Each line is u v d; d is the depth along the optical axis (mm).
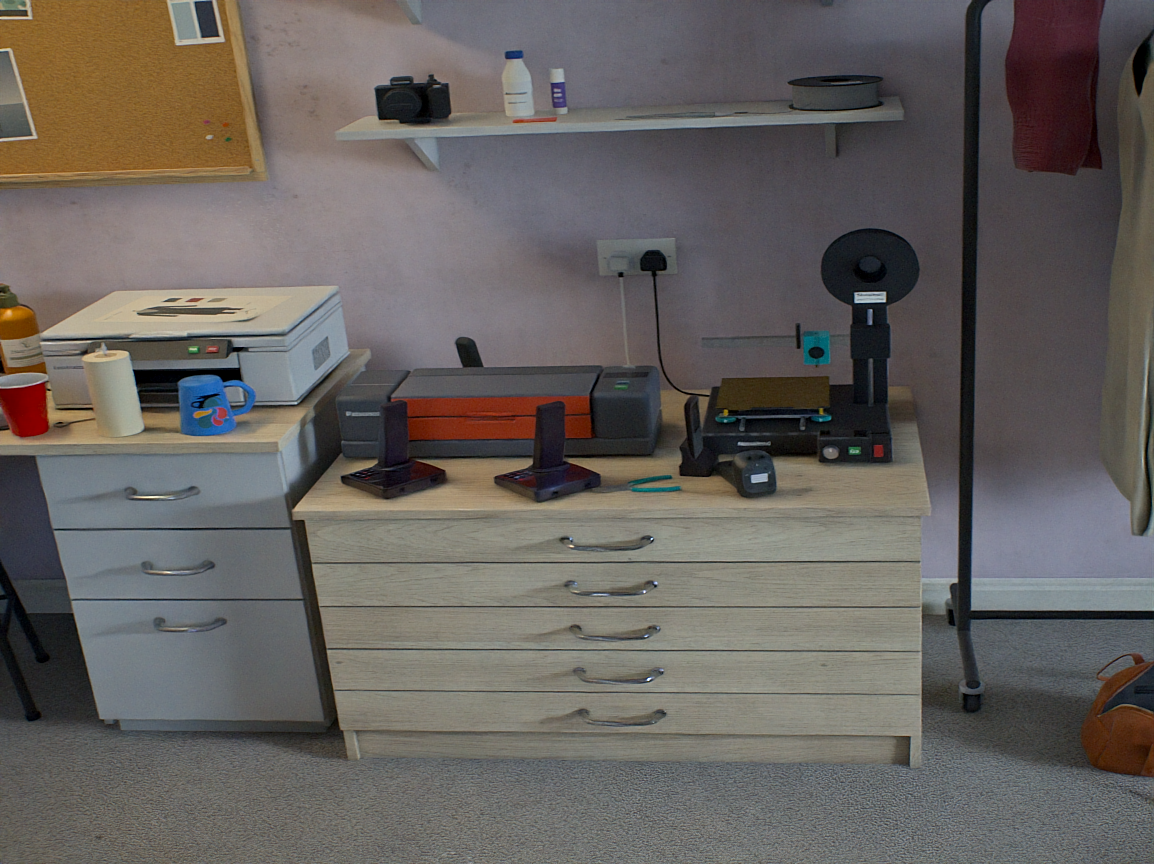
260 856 2771
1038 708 3124
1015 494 3424
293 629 3039
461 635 2902
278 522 2946
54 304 3484
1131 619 3206
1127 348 3087
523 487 2809
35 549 3751
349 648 2947
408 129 3015
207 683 3113
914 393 3354
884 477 2824
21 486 3684
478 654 2915
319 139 3266
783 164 3184
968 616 3241
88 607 3069
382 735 3051
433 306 3390
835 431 2906
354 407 3010
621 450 2987
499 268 3339
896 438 3019
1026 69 2780
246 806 2930
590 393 3086
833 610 2798
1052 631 3438
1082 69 2764
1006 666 3297
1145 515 2895
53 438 2937
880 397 3061
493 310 3379
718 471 2873
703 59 3116
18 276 3465
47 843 2845
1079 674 3248
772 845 2723
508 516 2777
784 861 2677
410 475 2890
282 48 3196
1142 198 2837
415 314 3402
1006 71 2782
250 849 2794
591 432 2978
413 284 3374
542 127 2986
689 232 3263
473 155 3245
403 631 2912
